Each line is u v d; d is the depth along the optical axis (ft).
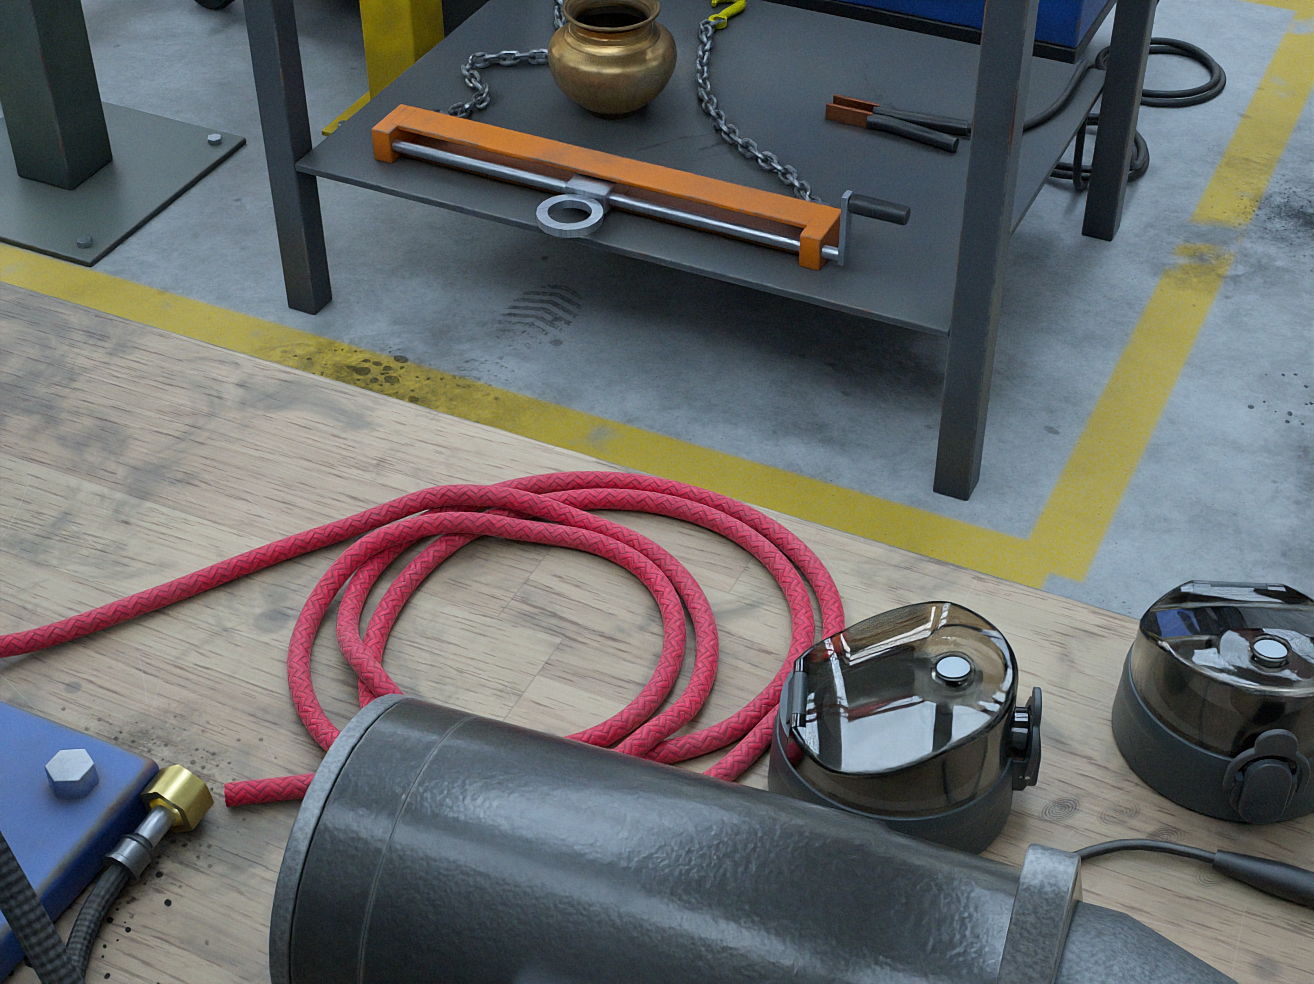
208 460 2.494
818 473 7.135
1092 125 8.951
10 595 2.306
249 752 2.116
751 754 2.081
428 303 7.972
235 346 7.756
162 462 2.491
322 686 2.190
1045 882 1.484
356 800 1.672
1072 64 8.017
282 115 7.349
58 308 2.752
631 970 1.580
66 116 8.414
